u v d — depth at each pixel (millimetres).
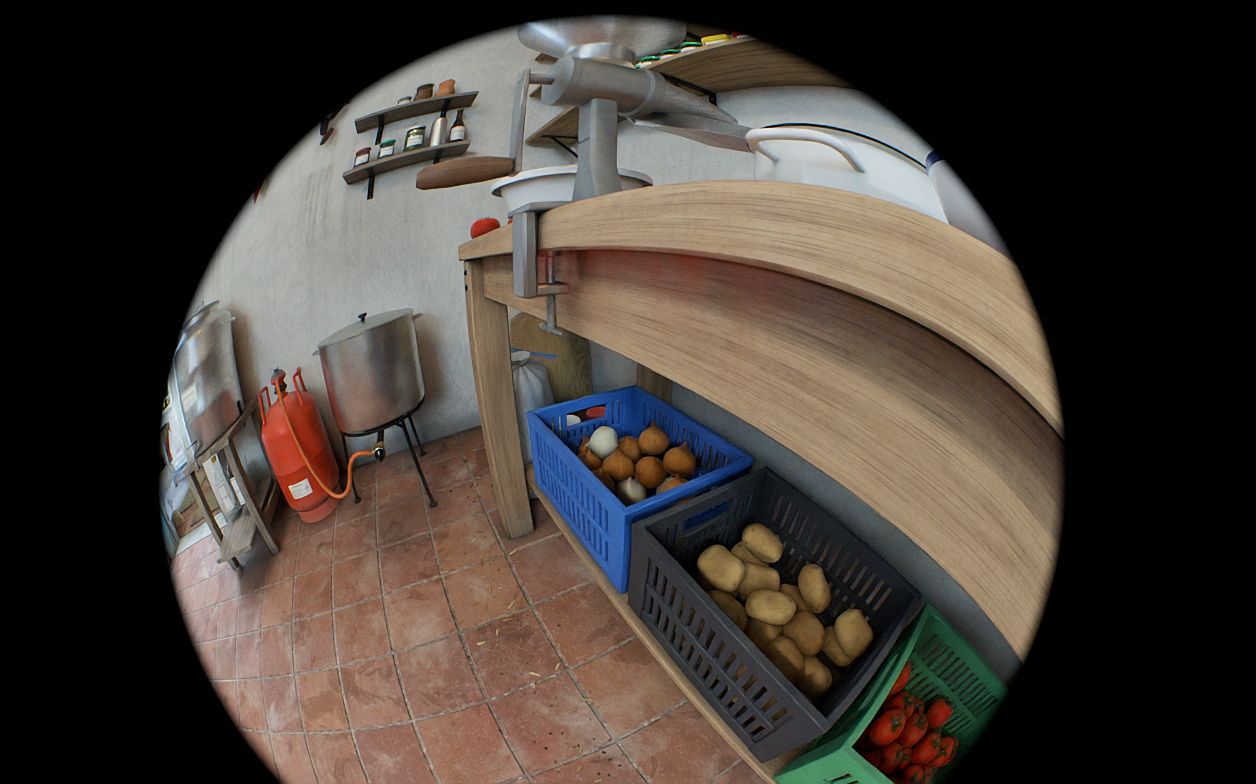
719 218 117
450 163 182
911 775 176
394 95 421
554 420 856
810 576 533
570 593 893
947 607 425
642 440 847
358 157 543
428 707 586
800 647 472
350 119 383
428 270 1118
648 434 842
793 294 140
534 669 710
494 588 892
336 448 1240
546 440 748
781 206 90
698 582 678
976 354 50
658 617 615
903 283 65
